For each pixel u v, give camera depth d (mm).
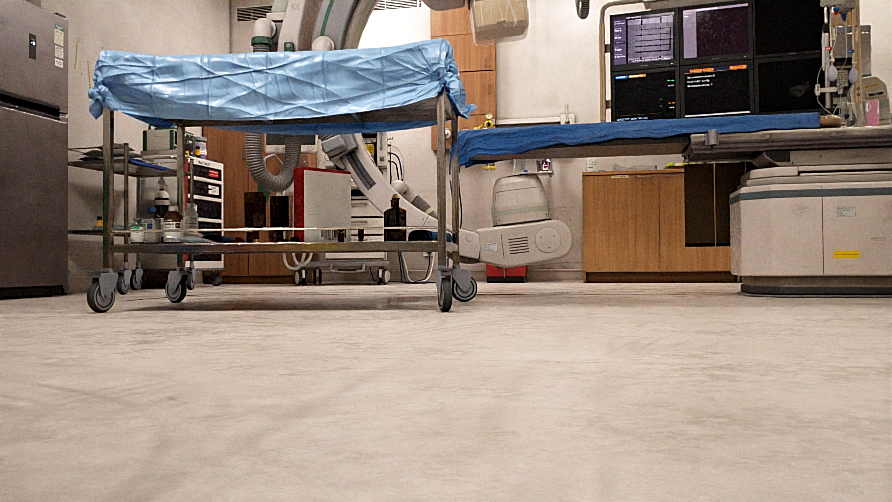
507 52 6937
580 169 6777
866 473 654
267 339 1851
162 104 2934
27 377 1256
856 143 3674
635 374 1232
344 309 3017
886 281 3573
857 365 1314
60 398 1056
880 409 930
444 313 2732
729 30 4801
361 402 1006
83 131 5118
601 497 594
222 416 922
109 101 2944
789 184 3638
